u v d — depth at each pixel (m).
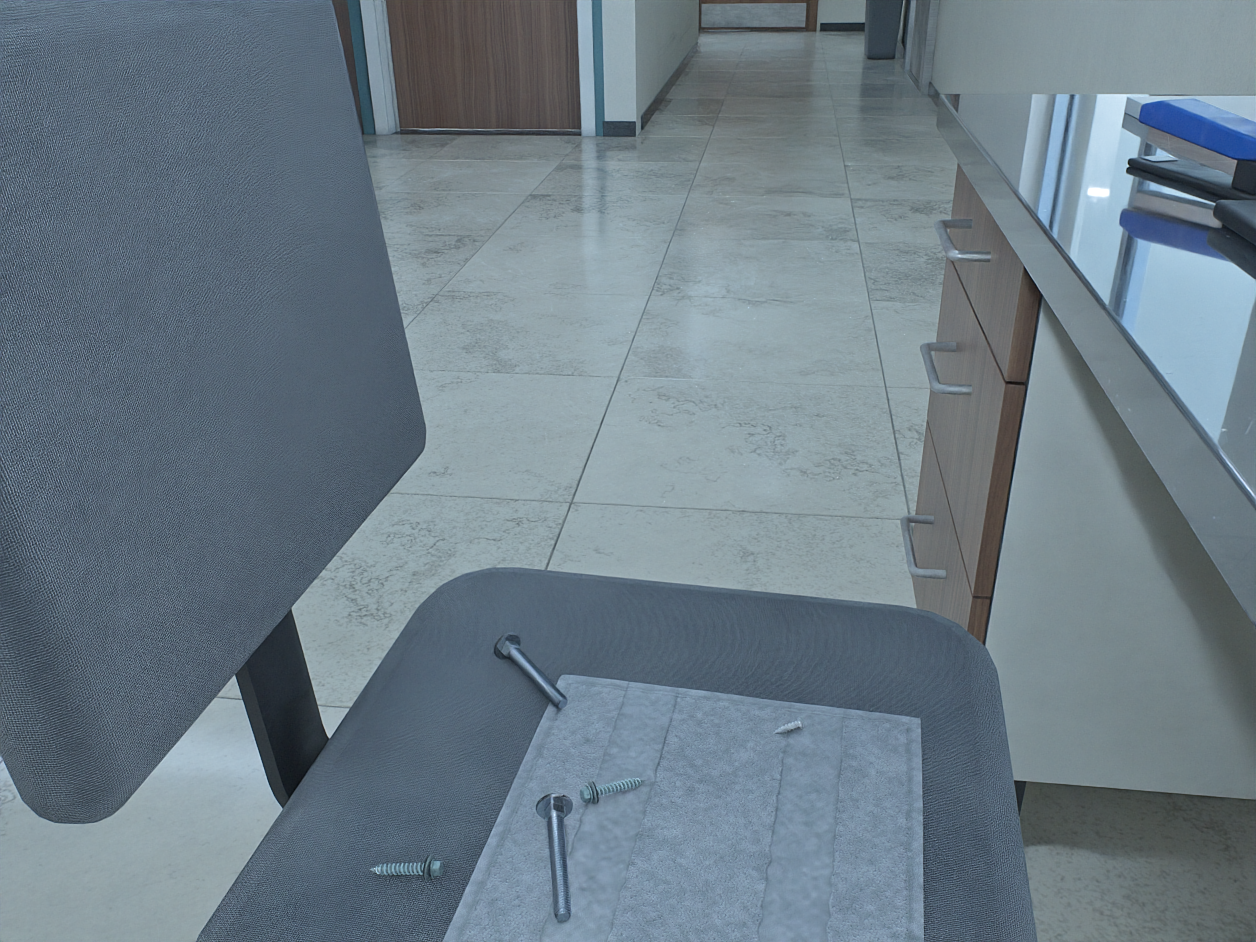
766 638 0.802
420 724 0.723
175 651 0.535
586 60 5.036
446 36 5.196
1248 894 1.168
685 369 2.534
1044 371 0.972
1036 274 0.757
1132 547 1.039
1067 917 1.145
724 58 7.837
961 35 5.128
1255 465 0.426
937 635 0.802
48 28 0.464
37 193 0.453
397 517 1.933
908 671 0.765
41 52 0.457
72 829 1.281
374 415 0.744
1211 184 0.822
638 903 0.587
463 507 1.962
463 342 2.720
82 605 0.474
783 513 1.925
